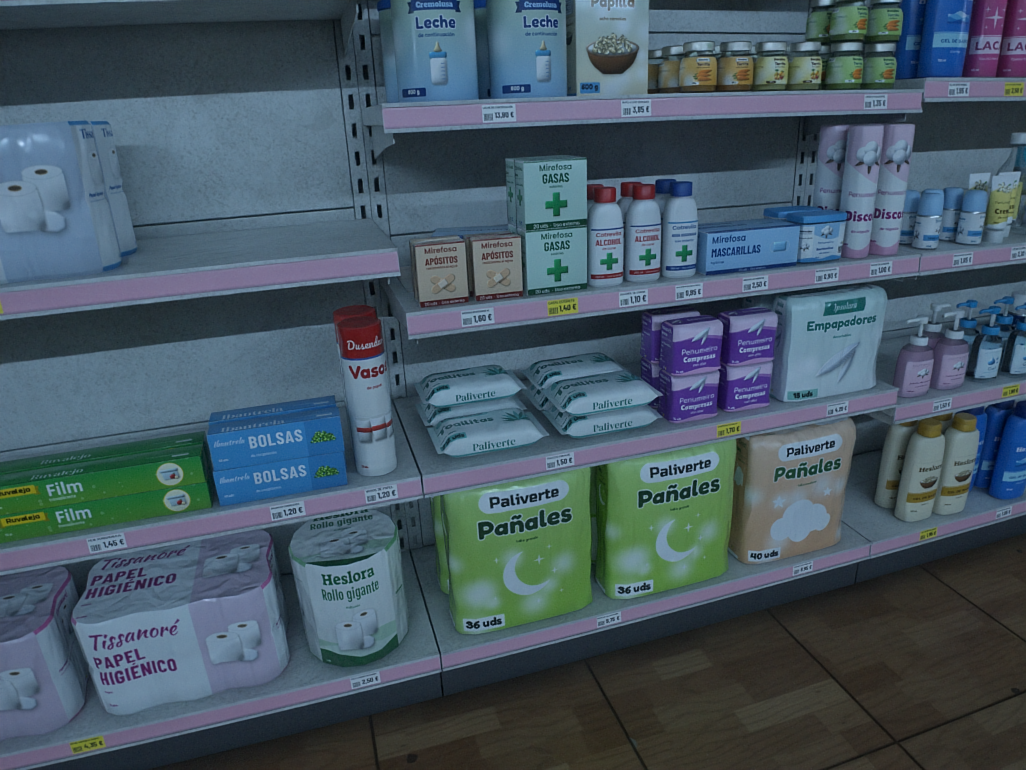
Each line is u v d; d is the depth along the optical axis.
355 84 1.244
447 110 1.019
